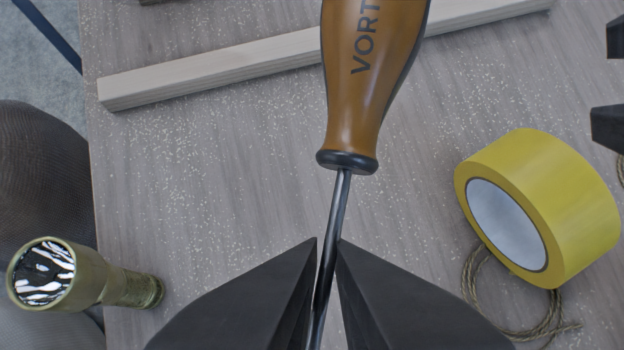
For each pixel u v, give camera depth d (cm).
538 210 27.8
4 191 80.5
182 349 7.0
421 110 42.4
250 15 46.8
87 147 108.7
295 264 11.3
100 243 39.6
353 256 11.9
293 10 46.8
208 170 41.4
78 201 96.5
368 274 10.4
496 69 43.5
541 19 45.1
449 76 43.5
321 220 39.4
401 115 42.3
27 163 85.1
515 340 35.1
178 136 42.7
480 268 37.5
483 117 41.9
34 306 23.4
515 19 45.3
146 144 42.5
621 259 37.2
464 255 37.9
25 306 23.4
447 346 7.0
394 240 38.6
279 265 11.2
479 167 31.5
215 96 43.9
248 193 40.5
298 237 39.0
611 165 39.9
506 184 29.5
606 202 28.3
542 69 43.3
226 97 43.8
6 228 82.7
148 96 42.7
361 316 9.5
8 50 135.8
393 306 8.5
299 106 43.1
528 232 36.1
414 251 38.2
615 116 8.9
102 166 42.0
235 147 42.0
